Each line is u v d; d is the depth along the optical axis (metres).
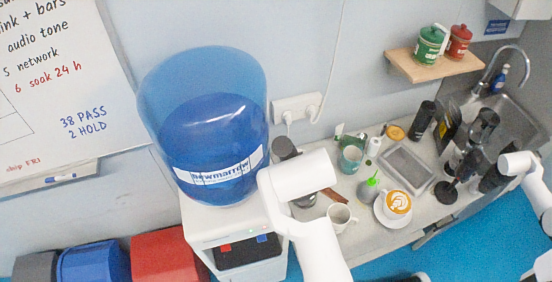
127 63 0.656
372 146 1.030
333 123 1.102
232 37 0.709
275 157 1.107
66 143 0.779
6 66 0.533
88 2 0.512
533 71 0.978
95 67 0.635
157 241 1.198
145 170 1.004
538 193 0.529
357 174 1.027
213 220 0.747
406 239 1.350
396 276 1.412
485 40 0.967
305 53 0.810
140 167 0.984
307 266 0.380
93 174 0.820
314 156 0.428
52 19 0.506
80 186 0.966
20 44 0.512
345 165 0.988
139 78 0.717
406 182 0.953
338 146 1.120
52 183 0.797
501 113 1.203
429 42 0.740
